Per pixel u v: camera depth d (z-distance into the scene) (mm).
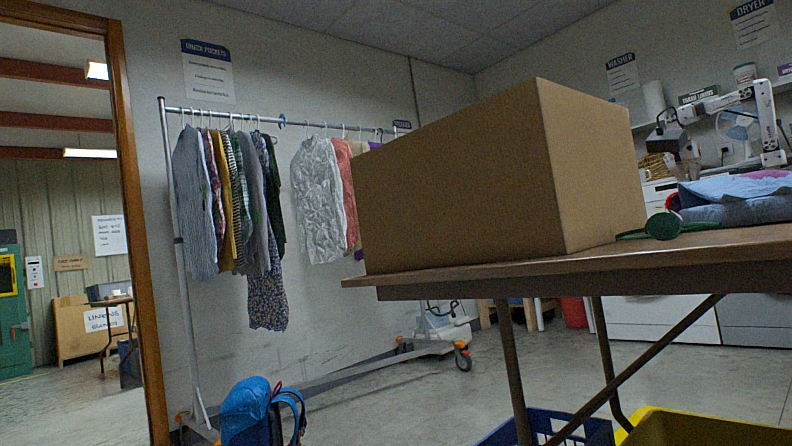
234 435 1384
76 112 4670
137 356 3809
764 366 1985
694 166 939
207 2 2512
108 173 6612
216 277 2316
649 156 2964
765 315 2184
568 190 647
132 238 2077
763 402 1645
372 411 2189
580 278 588
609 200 755
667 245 517
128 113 2132
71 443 2419
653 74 3098
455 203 757
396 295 877
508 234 683
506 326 815
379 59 3411
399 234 868
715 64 2827
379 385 2600
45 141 5319
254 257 2043
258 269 2013
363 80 3260
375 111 3297
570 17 3401
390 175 876
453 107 3977
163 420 2039
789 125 2579
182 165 2017
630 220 815
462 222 749
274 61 2759
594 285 575
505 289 680
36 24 1991
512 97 660
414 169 825
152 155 2192
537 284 638
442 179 775
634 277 537
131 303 5880
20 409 3430
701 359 2198
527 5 3118
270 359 2450
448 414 2000
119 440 2345
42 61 3651
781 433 961
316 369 2636
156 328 2076
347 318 2844
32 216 5929
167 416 2054
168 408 2074
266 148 2059
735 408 1632
